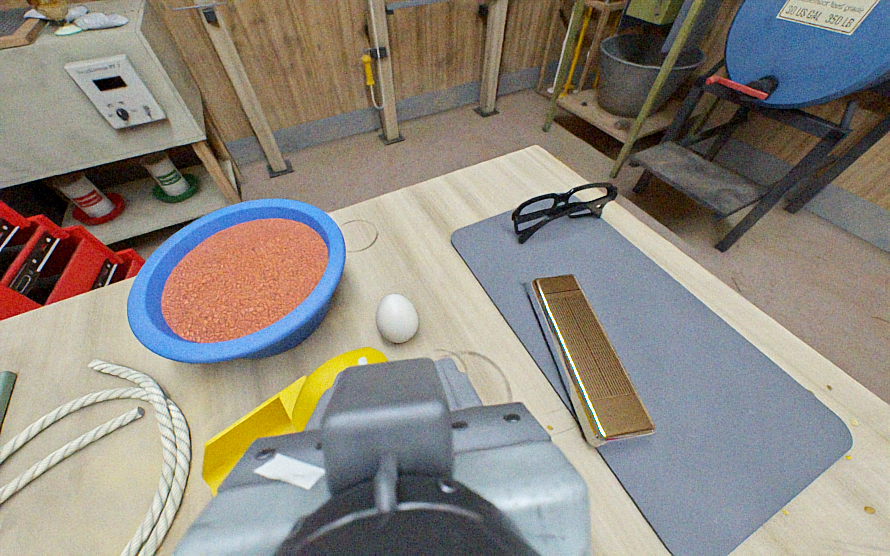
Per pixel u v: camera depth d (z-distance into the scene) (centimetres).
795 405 27.4
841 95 97.4
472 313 34.1
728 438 25.9
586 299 31.4
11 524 23.7
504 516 5.6
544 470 6.5
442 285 36.4
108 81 99.6
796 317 126.8
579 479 6.3
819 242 151.1
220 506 6.2
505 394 28.8
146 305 26.7
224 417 28.0
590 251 38.6
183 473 24.8
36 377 30.6
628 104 175.8
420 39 197.6
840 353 117.4
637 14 153.9
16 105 97.5
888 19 84.9
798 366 29.9
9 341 33.0
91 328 33.8
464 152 203.7
